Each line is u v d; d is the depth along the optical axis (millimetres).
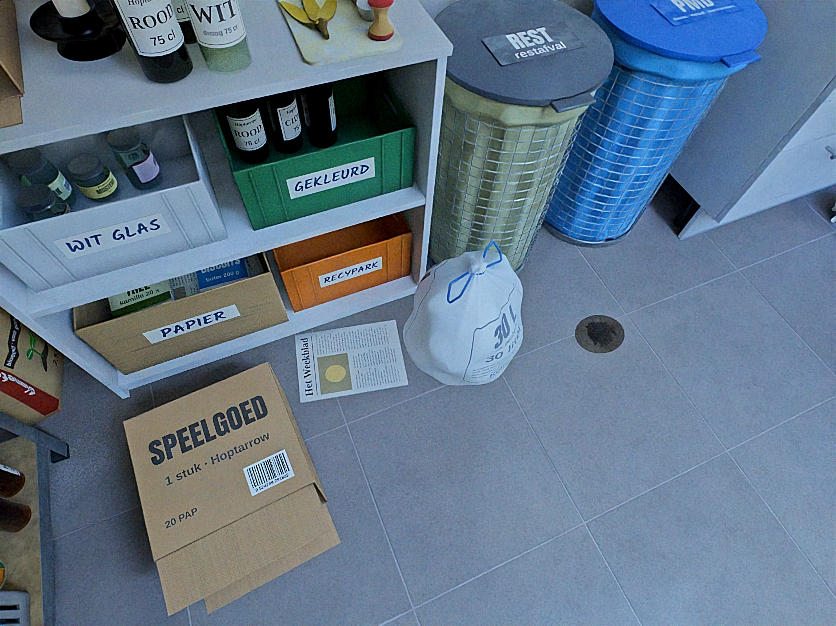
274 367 1372
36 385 1213
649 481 1252
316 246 1516
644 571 1145
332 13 833
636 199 1482
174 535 939
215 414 1064
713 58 1050
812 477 1274
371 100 1234
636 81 1153
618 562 1153
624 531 1188
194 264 1022
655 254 1638
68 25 741
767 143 1296
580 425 1321
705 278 1594
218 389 1094
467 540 1164
